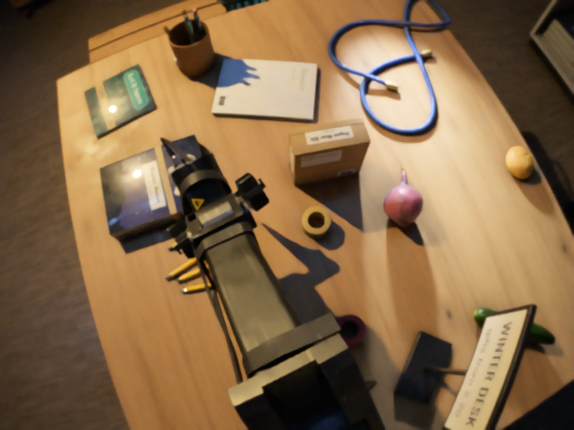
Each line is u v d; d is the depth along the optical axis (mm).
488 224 736
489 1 1957
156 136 802
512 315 409
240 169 776
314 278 709
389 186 762
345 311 690
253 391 244
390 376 652
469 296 693
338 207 750
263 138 797
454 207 748
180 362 663
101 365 1355
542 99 1725
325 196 757
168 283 707
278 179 768
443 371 544
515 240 725
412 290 699
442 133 800
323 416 274
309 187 763
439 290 698
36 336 1382
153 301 697
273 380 247
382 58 863
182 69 828
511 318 408
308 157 657
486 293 693
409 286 701
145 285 706
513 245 722
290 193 759
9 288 1444
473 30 1862
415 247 724
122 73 851
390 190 759
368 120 809
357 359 663
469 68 859
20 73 1819
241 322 301
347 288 702
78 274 1467
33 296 1435
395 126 804
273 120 810
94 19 1920
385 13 913
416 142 792
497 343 415
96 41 1284
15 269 1471
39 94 1760
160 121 814
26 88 1779
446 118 812
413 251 722
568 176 1586
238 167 777
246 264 352
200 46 764
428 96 830
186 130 805
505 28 1883
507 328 407
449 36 892
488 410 354
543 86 1753
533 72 1782
